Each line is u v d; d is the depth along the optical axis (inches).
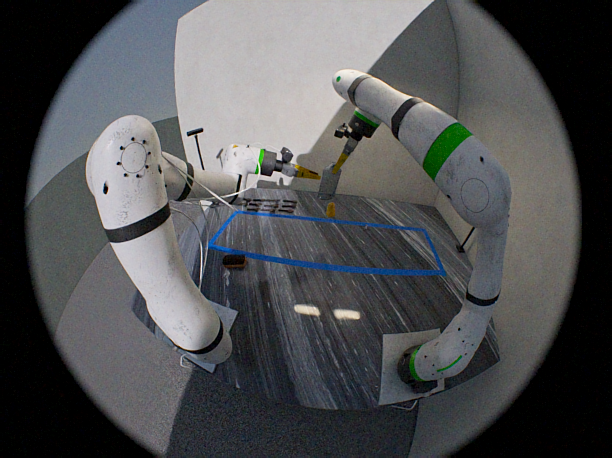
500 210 4.13
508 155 12.40
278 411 23.63
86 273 41.63
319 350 16.63
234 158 20.03
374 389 11.11
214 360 9.15
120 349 21.50
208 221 39.55
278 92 37.71
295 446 12.34
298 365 14.98
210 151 53.00
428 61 20.73
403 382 10.60
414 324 17.54
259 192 51.78
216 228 37.13
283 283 25.49
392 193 50.13
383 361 13.86
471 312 9.02
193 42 23.98
